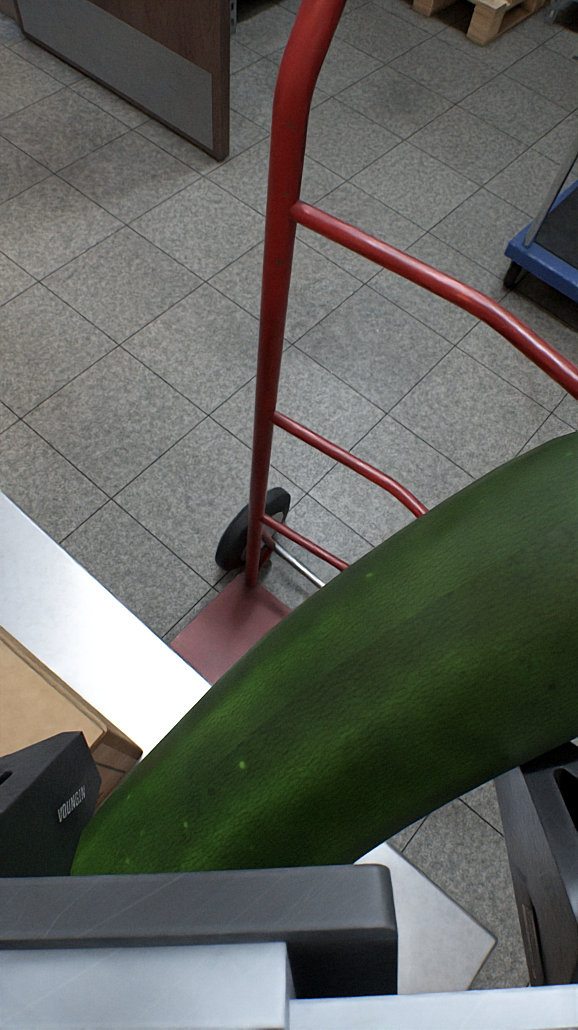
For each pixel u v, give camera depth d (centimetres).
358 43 219.7
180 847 10.4
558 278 156.6
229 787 10.4
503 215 187.5
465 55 223.2
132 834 10.9
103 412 145.4
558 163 201.3
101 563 130.3
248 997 6.2
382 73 213.1
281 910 6.7
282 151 42.8
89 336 154.1
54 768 11.2
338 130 197.2
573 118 213.1
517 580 9.0
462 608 9.3
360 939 6.6
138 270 164.5
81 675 38.8
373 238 46.2
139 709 38.3
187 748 11.1
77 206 172.4
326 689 10.0
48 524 132.7
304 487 142.2
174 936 6.6
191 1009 6.2
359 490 143.2
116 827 11.2
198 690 39.1
